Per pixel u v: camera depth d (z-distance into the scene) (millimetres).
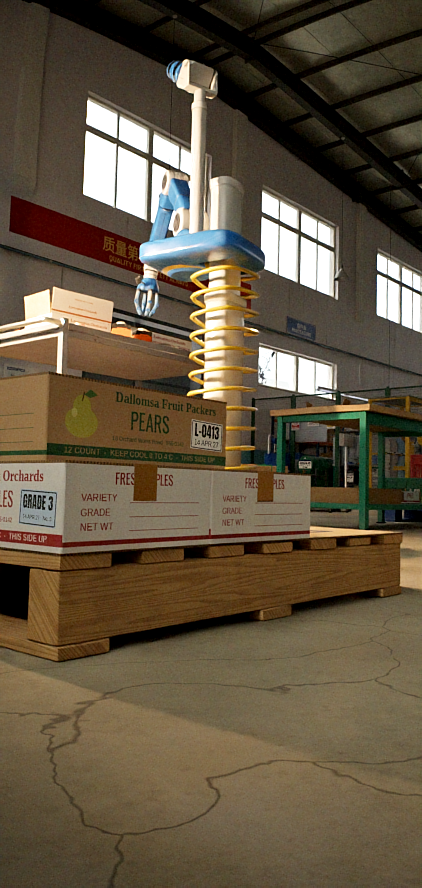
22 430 1051
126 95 14188
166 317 14869
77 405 1059
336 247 20152
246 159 16855
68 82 13097
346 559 1538
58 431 1032
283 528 1358
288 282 18227
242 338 2675
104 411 1099
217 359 2584
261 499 1308
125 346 2977
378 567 1642
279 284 17929
